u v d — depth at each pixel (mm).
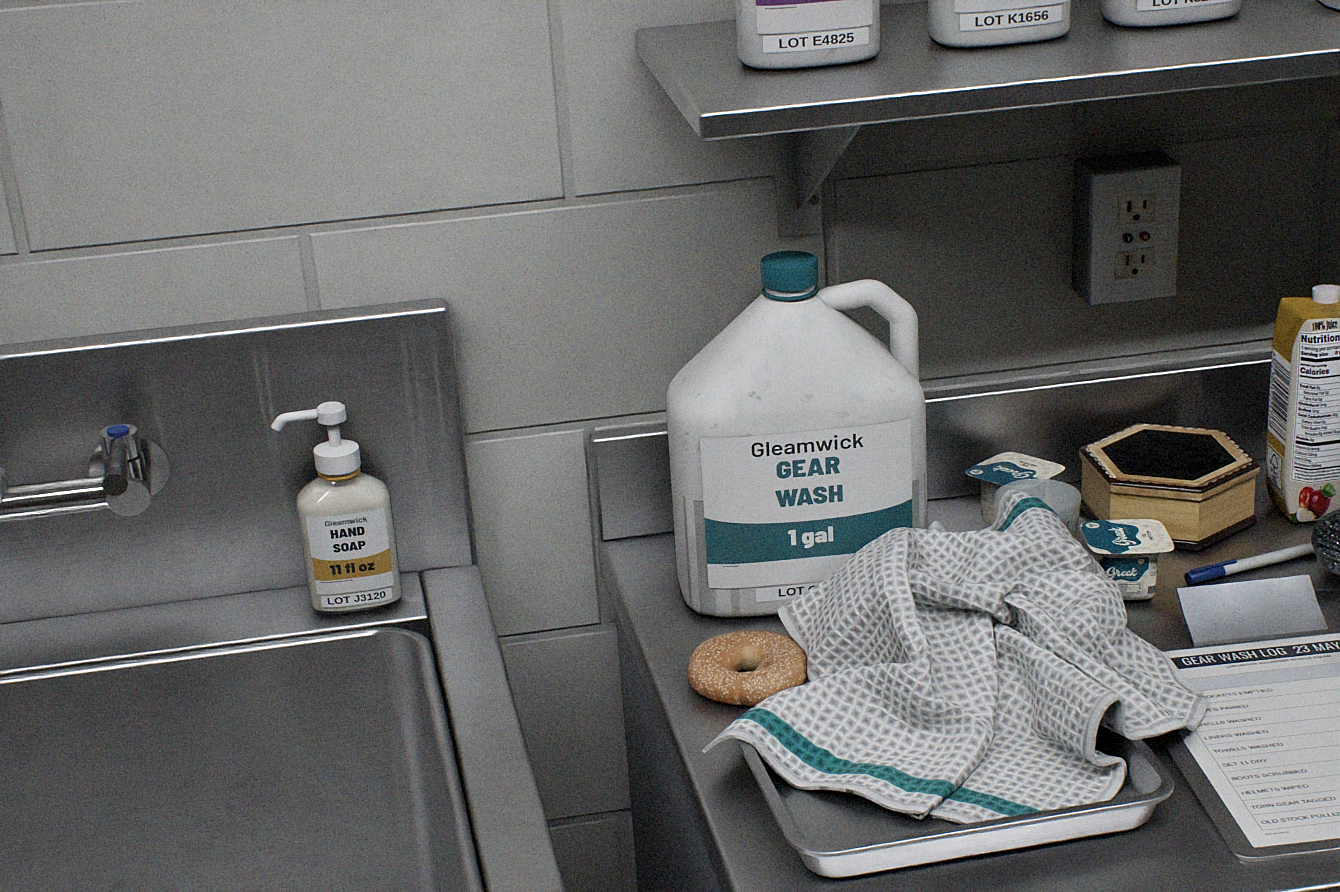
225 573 1913
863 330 1796
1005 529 1814
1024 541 1741
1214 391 2019
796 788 1608
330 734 1883
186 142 1785
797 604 1758
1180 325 2011
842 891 1503
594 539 1996
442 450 1901
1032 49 1692
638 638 1822
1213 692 1697
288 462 1881
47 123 1760
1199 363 2015
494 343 1902
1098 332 1999
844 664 1711
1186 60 1644
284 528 1906
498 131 1826
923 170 1905
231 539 1901
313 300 1858
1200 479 1894
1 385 1810
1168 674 1714
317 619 1874
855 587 1702
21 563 1877
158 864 1903
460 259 1865
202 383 1839
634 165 1858
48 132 1763
